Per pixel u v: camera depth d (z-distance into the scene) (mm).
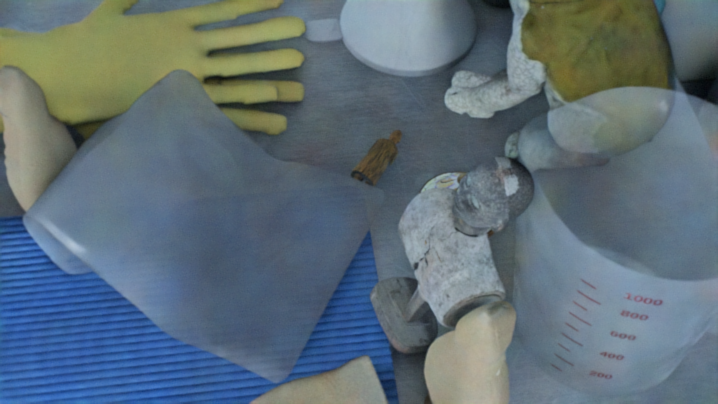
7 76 485
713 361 537
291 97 643
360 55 669
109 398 511
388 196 602
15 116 495
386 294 538
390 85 660
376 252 577
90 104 620
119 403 510
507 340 423
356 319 543
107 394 513
